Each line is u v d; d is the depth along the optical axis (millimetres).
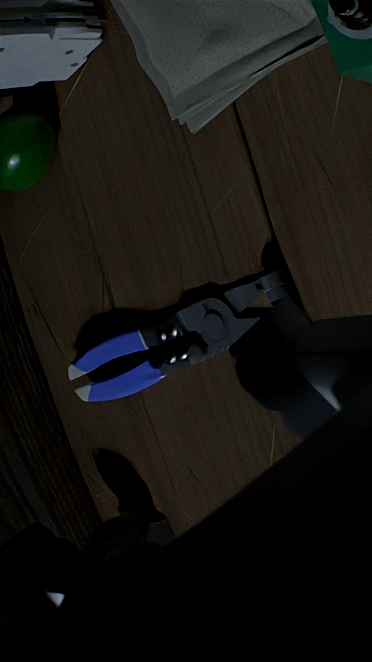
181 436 337
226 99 220
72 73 295
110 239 321
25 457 435
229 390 291
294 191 222
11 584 93
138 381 325
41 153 305
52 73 283
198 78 215
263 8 181
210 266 271
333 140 200
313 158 210
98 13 262
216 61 204
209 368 297
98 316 359
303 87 200
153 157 273
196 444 329
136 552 55
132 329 319
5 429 424
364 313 218
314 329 73
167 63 218
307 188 217
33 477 438
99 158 304
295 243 231
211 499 338
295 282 238
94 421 414
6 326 435
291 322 80
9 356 435
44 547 103
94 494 465
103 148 298
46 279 394
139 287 317
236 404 291
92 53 276
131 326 335
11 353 436
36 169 312
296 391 80
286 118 211
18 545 99
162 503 385
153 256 299
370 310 216
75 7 244
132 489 409
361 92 183
